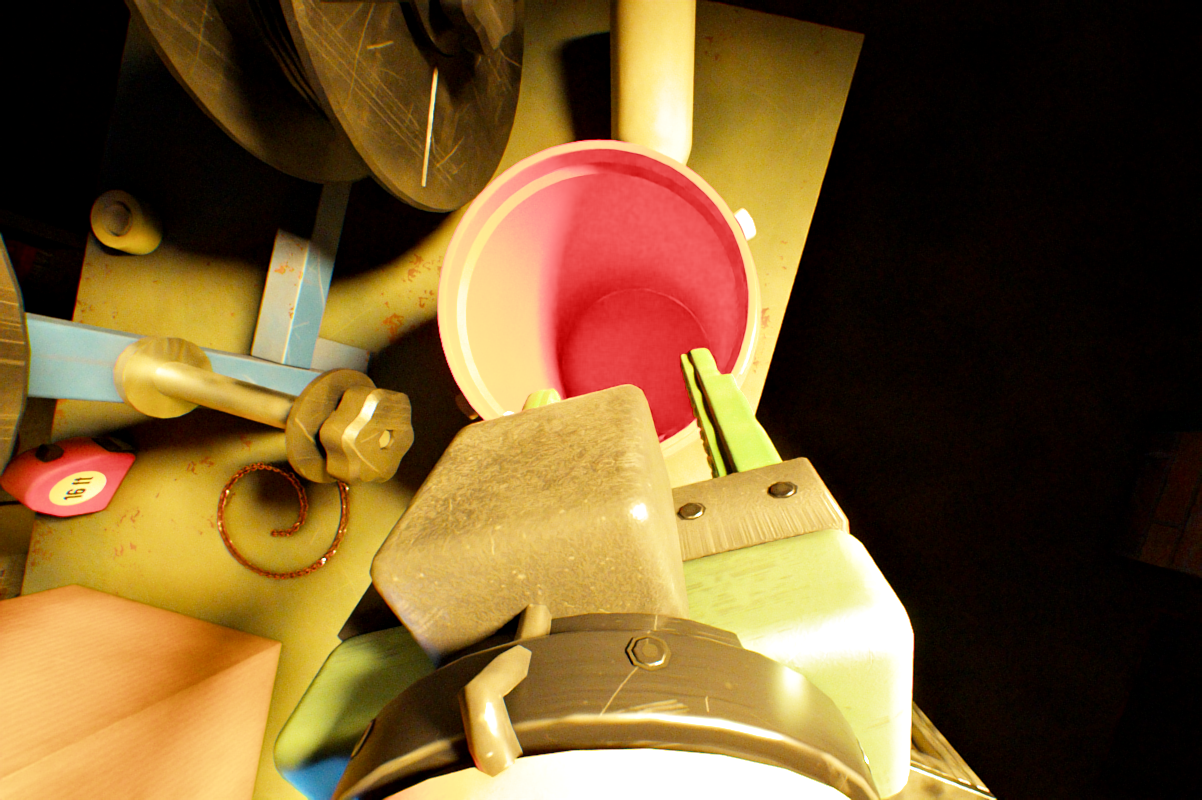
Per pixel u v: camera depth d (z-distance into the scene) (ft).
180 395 0.971
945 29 3.977
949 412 4.118
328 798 0.205
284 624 1.630
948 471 4.142
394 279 1.542
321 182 1.157
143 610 1.619
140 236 1.542
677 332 1.467
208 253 1.588
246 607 1.638
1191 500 3.531
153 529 1.651
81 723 1.134
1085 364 4.015
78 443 1.527
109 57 4.561
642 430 0.206
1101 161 3.932
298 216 1.268
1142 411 3.998
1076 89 3.921
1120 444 4.023
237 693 1.493
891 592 0.191
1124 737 4.136
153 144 1.585
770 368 4.218
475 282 0.931
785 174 1.433
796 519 0.236
